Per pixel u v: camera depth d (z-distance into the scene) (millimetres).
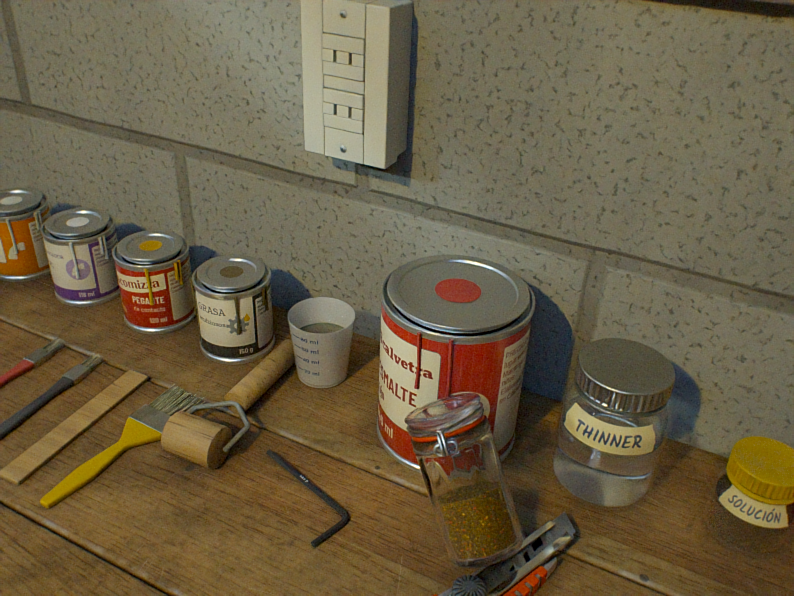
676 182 512
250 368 654
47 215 758
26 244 745
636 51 486
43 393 616
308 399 622
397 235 641
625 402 484
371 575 478
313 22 541
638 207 532
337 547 496
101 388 624
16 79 779
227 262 661
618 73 498
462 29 534
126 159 756
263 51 621
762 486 474
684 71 478
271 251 719
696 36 466
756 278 516
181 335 692
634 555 499
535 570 472
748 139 479
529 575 469
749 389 555
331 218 667
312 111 576
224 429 546
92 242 699
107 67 711
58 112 772
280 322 716
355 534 505
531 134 545
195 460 540
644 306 564
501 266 560
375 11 514
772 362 537
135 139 737
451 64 549
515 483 550
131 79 704
